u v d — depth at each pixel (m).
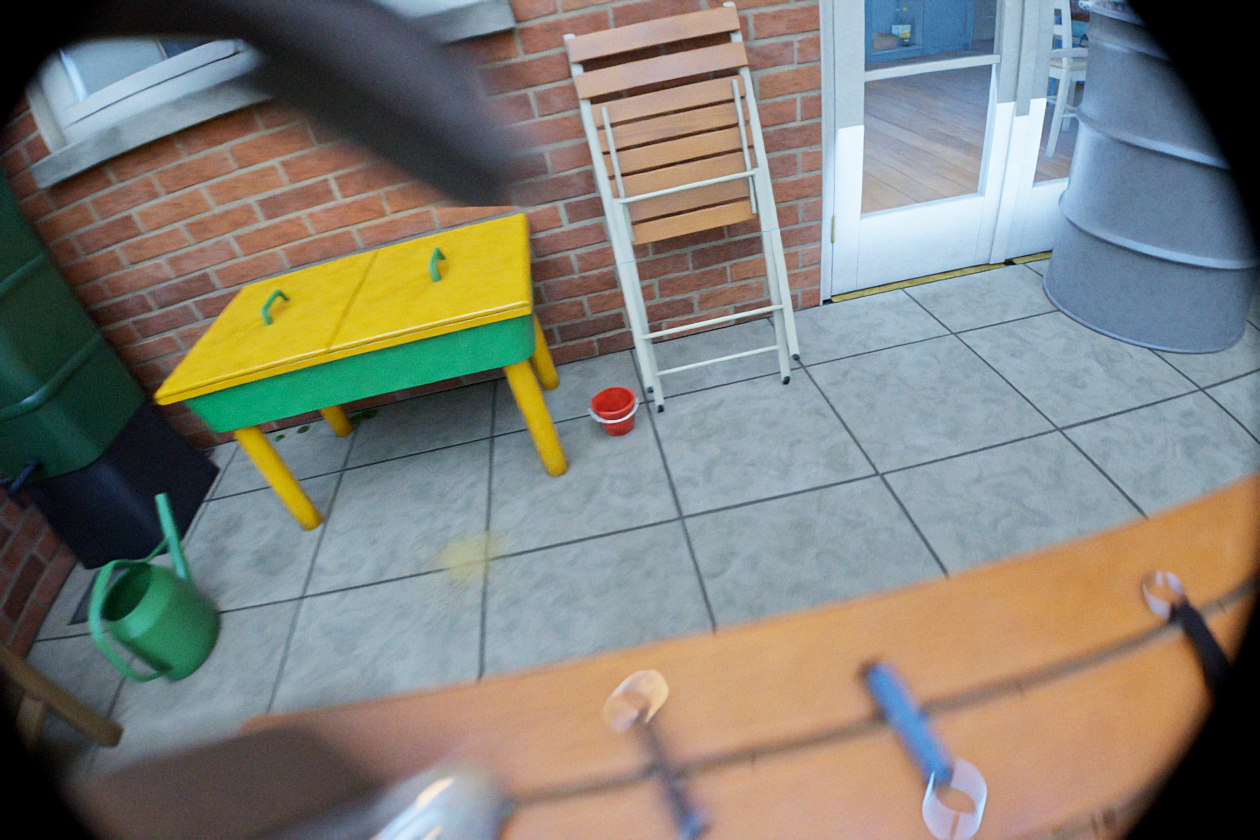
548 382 1.779
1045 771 0.224
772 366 1.681
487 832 0.242
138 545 1.524
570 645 1.117
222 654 1.243
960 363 1.530
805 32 1.366
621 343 1.885
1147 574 0.279
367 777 0.066
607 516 1.357
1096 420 1.278
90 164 1.279
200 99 1.241
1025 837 0.206
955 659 0.273
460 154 0.064
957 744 0.243
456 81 0.057
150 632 1.115
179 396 1.155
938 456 1.299
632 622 1.131
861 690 0.273
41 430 1.260
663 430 1.556
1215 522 0.288
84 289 1.533
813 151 1.562
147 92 1.303
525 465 1.553
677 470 1.430
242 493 1.705
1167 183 1.175
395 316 1.183
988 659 0.269
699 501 1.339
